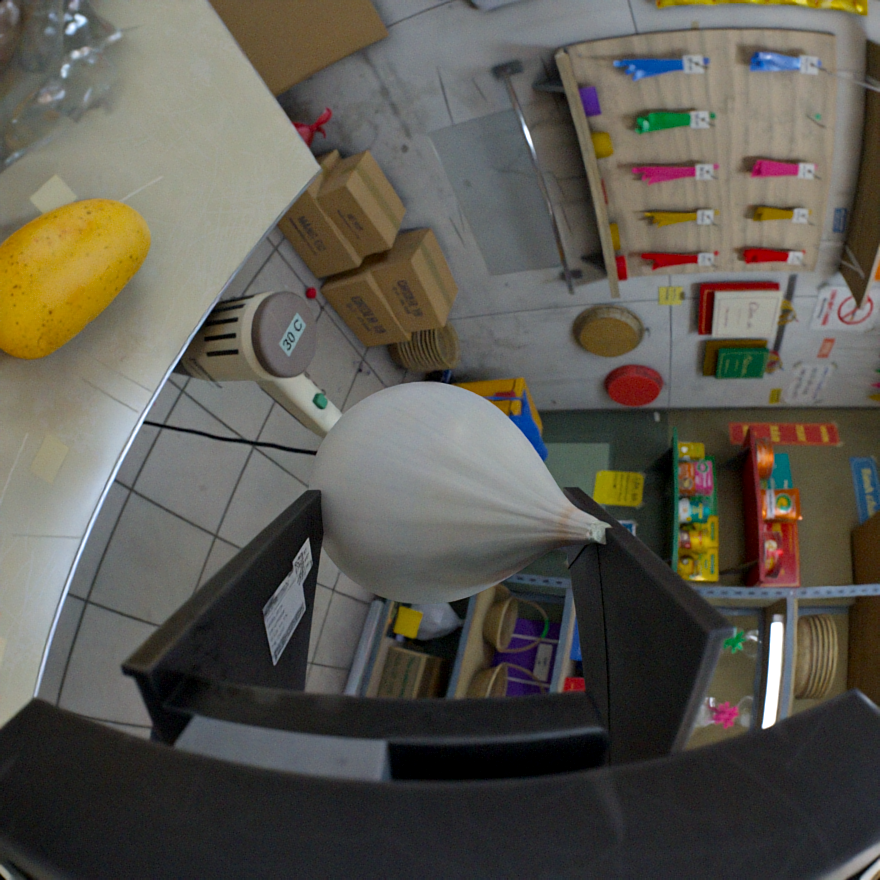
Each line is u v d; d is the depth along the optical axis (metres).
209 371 0.350
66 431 0.185
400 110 1.115
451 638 1.939
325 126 1.199
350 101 1.106
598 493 2.029
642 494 1.935
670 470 1.934
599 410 2.258
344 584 1.639
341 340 1.638
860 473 1.458
